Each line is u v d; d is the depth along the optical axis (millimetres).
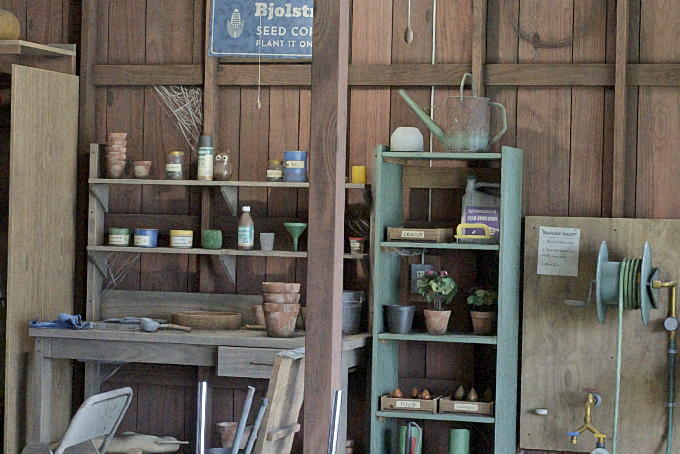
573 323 7127
